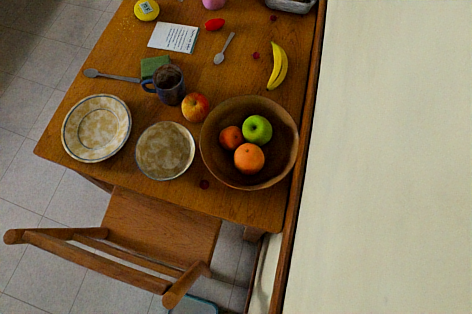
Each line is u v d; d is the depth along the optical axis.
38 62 1.828
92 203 1.366
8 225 1.285
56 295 1.140
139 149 0.757
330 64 0.597
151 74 0.917
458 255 0.119
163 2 1.123
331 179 0.378
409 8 0.245
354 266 0.228
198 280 1.197
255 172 0.731
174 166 0.777
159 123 0.788
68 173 1.444
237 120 0.841
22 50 1.879
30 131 1.563
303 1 1.097
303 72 0.958
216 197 0.739
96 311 1.115
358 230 0.242
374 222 0.215
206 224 0.944
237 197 0.740
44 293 1.142
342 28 0.547
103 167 0.773
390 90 0.252
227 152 0.800
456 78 0.155
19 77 1.760
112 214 0.950
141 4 1.072
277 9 1.104
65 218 1.319
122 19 1.073
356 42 0.416
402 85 0.228
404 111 0.214
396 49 0.258
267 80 0.940
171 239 0.913
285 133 0.803
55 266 1.201
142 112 0.870
